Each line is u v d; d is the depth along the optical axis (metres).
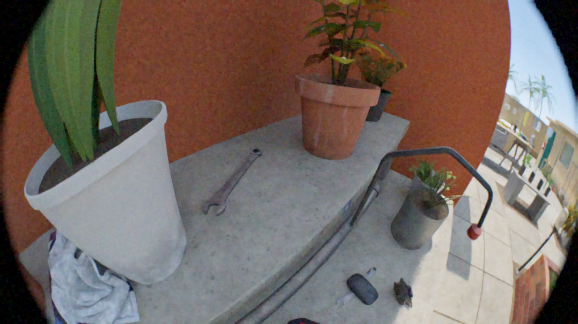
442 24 0.514
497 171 2.043
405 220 0.521
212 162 0.406
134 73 0.246
